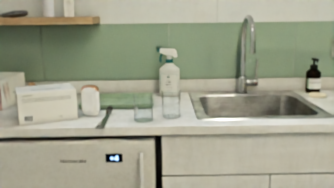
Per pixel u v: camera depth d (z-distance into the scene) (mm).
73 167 1359
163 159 1374
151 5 1837
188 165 1379
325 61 1897
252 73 1903
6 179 1364
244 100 1807
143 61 1885
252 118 1403
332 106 1578
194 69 1896
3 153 1346
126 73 1895
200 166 1381
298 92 1860
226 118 1404
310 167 1387
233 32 1863
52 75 1892
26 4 1829
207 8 1844
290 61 1894
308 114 1575
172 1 1835
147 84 1894
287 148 1372
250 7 1845
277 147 1371
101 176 1367
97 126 1327
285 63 1896
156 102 1688
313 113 1525
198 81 1894
